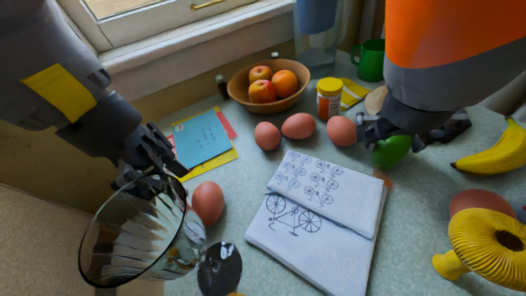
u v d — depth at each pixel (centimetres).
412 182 33.7
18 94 16.1
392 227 29.6
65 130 19.7
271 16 58.9
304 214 32.8
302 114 42.9
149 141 27.5
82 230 50.8
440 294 23.7
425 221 29.3
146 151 24.9
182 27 61.8
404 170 35.5
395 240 28.3
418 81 17.7
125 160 22.4
